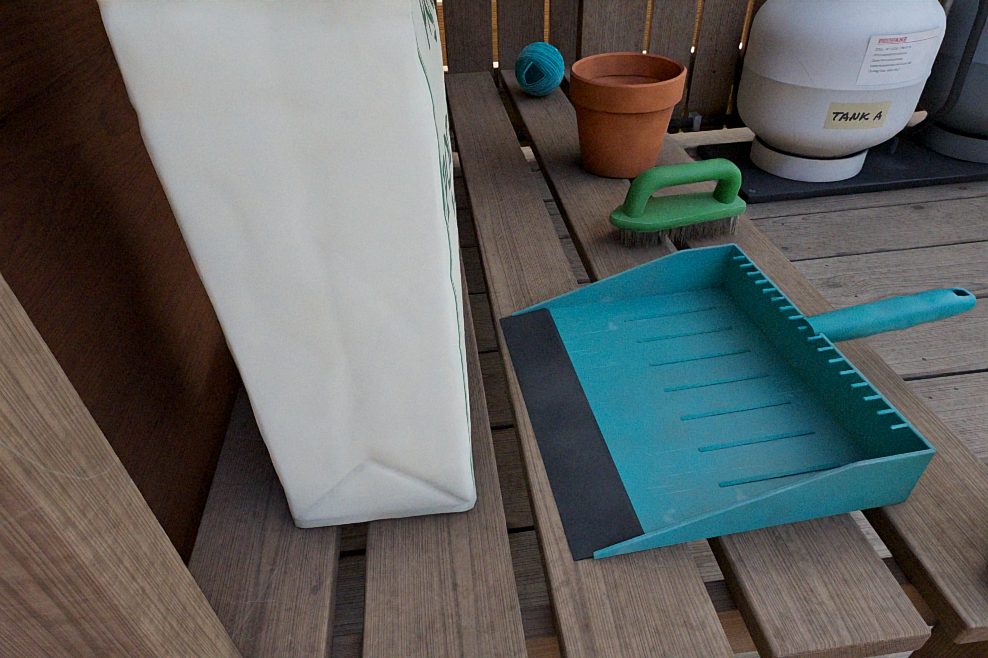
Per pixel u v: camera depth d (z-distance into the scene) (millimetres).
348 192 254
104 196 422
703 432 439
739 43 1276
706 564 602
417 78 233
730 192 631
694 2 1216
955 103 1124
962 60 1087
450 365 319
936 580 354
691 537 374
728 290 572
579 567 365
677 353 506
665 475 410
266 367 307
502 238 669
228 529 394
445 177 288
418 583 361
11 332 176
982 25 1053
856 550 369
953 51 1155
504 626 340
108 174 432
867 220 1110
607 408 460
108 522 213
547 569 366
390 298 289
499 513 396
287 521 397
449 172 314
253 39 218
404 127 242
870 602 344
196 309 557
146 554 235
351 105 233
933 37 1009
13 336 176
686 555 369
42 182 361
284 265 271
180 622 256
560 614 344
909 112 1096
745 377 480
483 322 914
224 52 218
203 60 219
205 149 238
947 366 808
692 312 549
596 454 423
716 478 407
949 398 764
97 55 444
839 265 1000
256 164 243
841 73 1028
